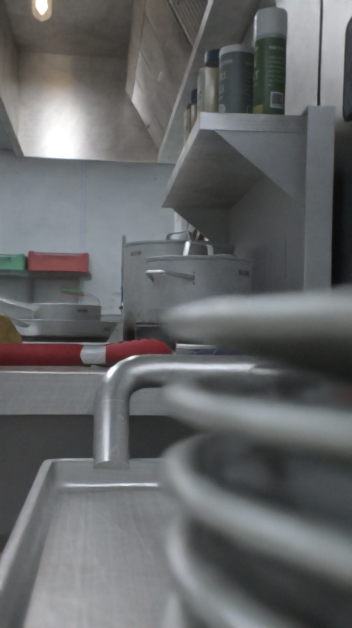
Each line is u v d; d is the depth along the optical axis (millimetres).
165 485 120
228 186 2107
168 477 120
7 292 7029
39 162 7085
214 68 1786
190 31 2982
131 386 630
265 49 1603
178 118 3750
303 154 1574
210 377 159
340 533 84
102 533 459
